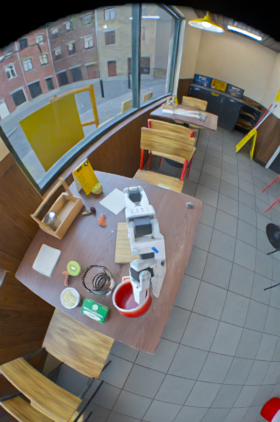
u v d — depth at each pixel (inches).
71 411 12.57
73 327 27.83
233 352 41.51
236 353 41.29
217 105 77.72
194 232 23.60
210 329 44.84
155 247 10.10
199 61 47.05
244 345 42.17
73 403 14.51
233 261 53.34
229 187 67.38
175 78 46.65
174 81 49.03
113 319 18.90
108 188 26.47
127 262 21.16
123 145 42.28
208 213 60.52
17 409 10.07
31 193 20.07
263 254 54.79
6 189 14.71
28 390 11.83
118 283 20.60
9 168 13.46
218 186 66.97
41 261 21.06
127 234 22.47
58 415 10.51
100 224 23.10
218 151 80.24
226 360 40.59
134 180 27.27
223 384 37.09
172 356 41.81
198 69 56.57
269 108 46.69
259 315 45.90
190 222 24.22
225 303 47.88
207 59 41.79
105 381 37.96
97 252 22.07
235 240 56.53
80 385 36.57
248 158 81.73
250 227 59.23
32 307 29.24
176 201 25.66
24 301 26.04
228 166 74.46
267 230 58.94
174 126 32.63
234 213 61.40
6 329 20.65
